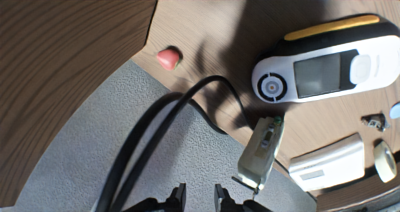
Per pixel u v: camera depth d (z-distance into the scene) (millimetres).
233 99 178
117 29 102
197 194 193
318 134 144
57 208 90
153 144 64
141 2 106
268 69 100
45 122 64
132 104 217
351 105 96
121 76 231
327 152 137
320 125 135
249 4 100
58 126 83
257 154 124
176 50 168
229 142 263
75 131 152
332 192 168
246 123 195
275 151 129
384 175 57
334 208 144
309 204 272
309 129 147
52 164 112
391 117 57
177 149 216
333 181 143
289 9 86
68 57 65
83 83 98
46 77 51
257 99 161
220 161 236
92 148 156
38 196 78
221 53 145
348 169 113
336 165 122
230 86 152
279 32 103
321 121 131
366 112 85
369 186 94
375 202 74
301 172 164
